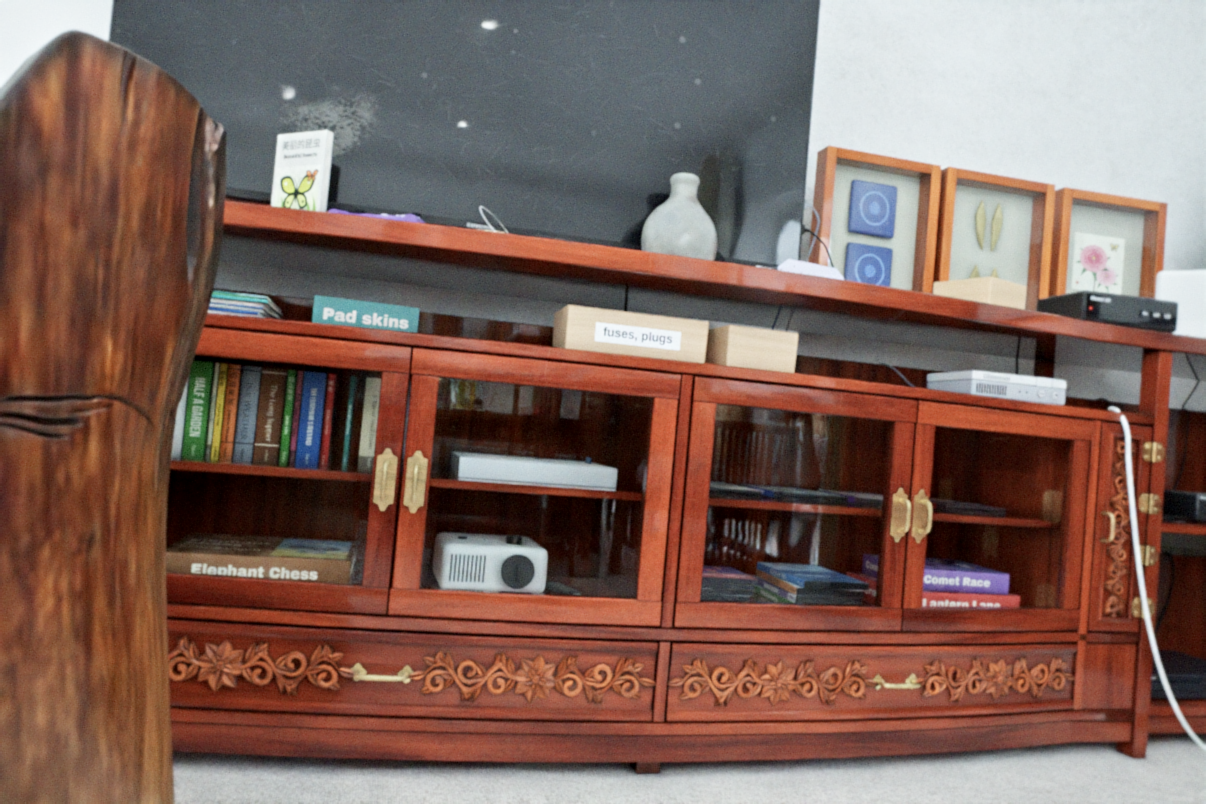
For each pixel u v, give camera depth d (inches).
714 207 63.98
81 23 57.73
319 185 53.27
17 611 22.50
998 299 66.08
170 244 28.25
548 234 60.97
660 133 63.04
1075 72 84.22
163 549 31.66
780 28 65.44
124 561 26.67
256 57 56.43
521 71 60.63
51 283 22.80
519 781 50.75
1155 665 71.04
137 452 27.49
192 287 30.71
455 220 59.42
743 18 64.72
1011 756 62.53
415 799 47.22
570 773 52.57
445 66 59.36
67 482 23.81
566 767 53.43
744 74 64.68
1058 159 83.62
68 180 22.93
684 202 59.35
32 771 22.97
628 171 62.42
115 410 25.62
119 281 25.11
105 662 25.43
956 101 80.97
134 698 27.16
